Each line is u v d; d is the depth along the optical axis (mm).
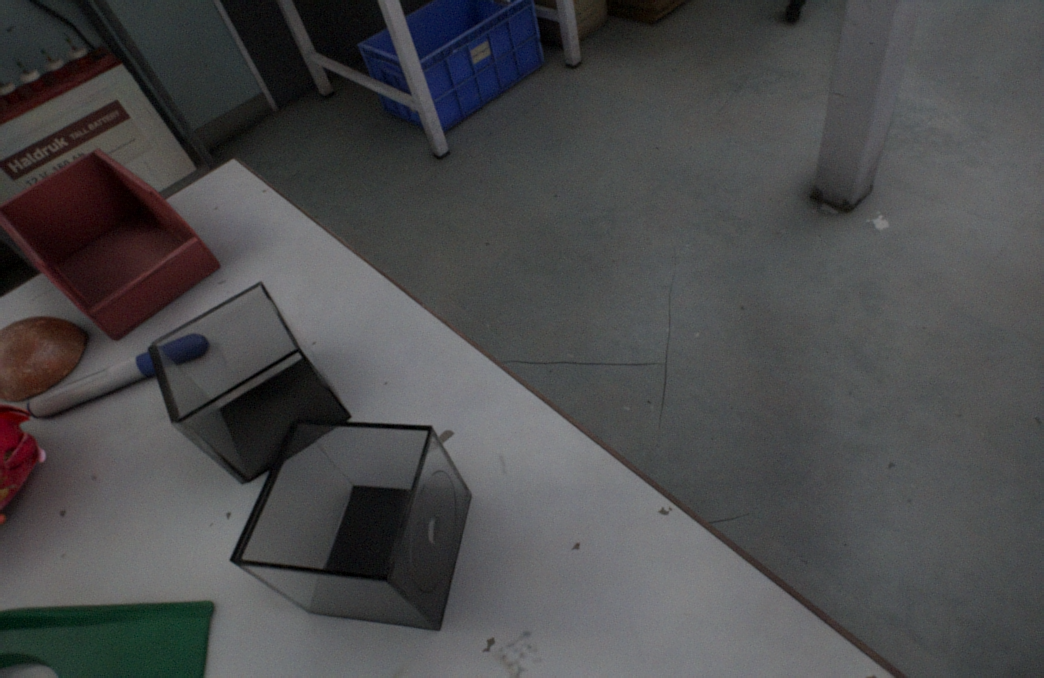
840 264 1392
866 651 278
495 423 396
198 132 2295
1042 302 1229
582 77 2132
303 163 2147
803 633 288
